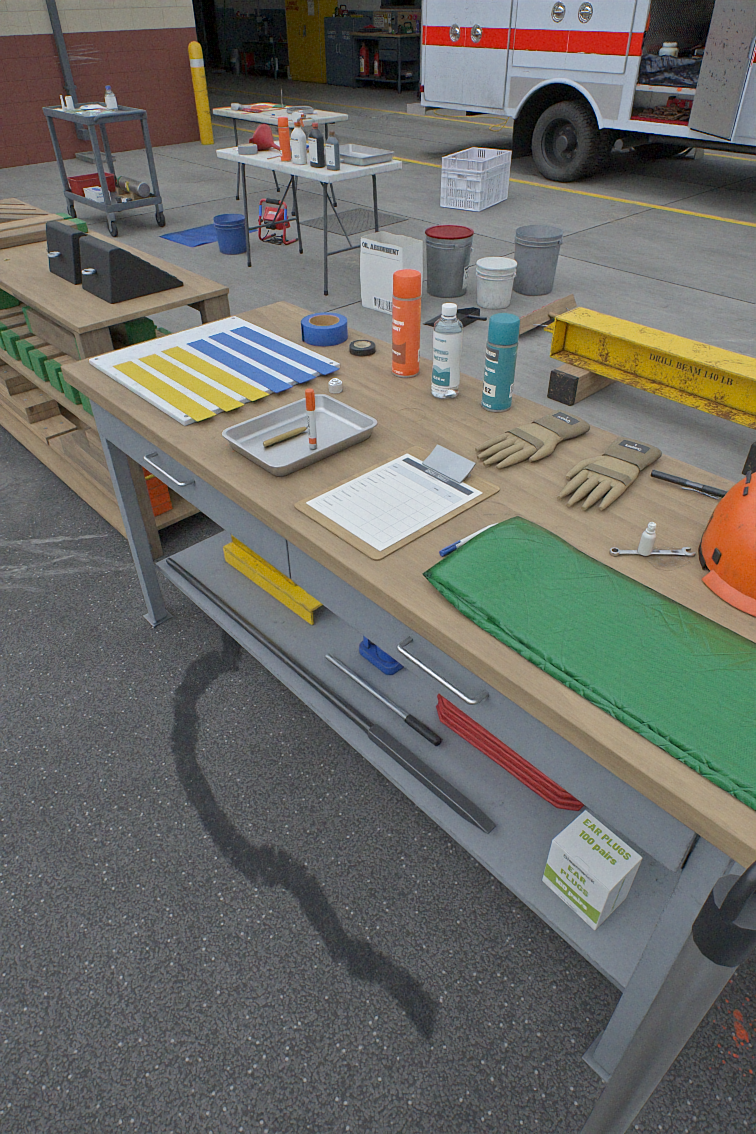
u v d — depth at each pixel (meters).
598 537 1.244
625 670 0.997
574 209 6.575
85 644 2.275
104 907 1.623
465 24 7.379
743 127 5.965
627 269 5.187
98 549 2.660
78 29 8.253
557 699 0.963
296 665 1.900
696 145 6.807
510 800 1.609
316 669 1.923
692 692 0.961
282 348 1.871
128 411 1.632
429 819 1.786
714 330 4.265
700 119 6.058
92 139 5.545
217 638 2.290
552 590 1.115
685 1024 0.403
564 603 1.096
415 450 1.475
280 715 2.046
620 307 4.583
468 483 1.376
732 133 5.743
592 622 1.065
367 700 1.838
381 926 1.584
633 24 6.253
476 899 1.629
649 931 1.384
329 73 14.903
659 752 0.895
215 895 1.642
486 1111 1.322
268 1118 1.317
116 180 6.285
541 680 0.990
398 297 1.644
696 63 6.056
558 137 7.322
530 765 1.598
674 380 3.302
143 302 2.197
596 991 1.478
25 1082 1.365
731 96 5.659
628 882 1.370
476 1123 1.309
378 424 1.572
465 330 4.305
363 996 1.475
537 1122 1.309
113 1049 1.406
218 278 5.122
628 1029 1.236
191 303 2.241
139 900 1.635
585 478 1.362
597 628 1.056
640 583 1.146
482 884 1.656
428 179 7.651
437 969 1.514
